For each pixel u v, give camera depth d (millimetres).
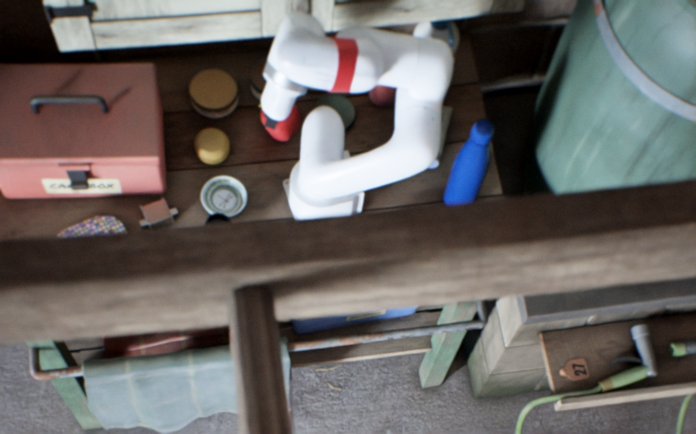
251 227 497
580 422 2871
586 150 1918
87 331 538
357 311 557
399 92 1700
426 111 1663
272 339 502
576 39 1842
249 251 494
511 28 2231
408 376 2886
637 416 2887
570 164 1989
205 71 2096
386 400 2859
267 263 493
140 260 489
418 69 1597
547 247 513
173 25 1672
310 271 503
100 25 1650
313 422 2826
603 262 540
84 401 2560
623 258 539
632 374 2345
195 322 543
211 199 2027
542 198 511
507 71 2375
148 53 2128
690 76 1644
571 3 2188
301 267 497
